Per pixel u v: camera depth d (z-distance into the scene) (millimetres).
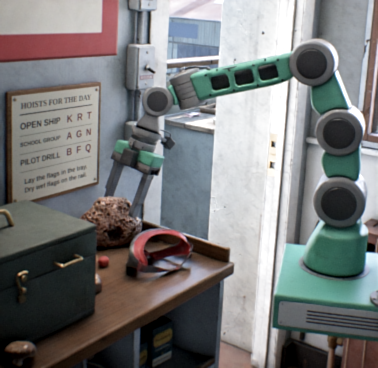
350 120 1358
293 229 2570
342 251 1397
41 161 1419
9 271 998
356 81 2426
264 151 2622
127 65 1608
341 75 2456
